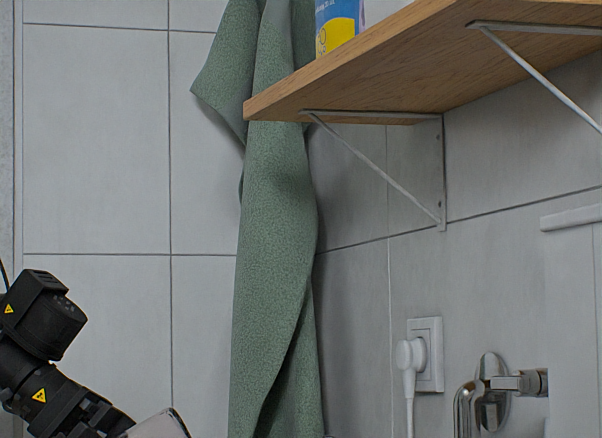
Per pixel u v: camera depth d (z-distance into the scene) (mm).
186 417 2106
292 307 1966
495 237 1623
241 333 1976
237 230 2154
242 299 1981
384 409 1910
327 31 1717
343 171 2059
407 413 1768
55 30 2104
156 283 2112
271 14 2044
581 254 1088
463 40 1368
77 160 2096
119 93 2122
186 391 2110
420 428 1803
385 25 1364
